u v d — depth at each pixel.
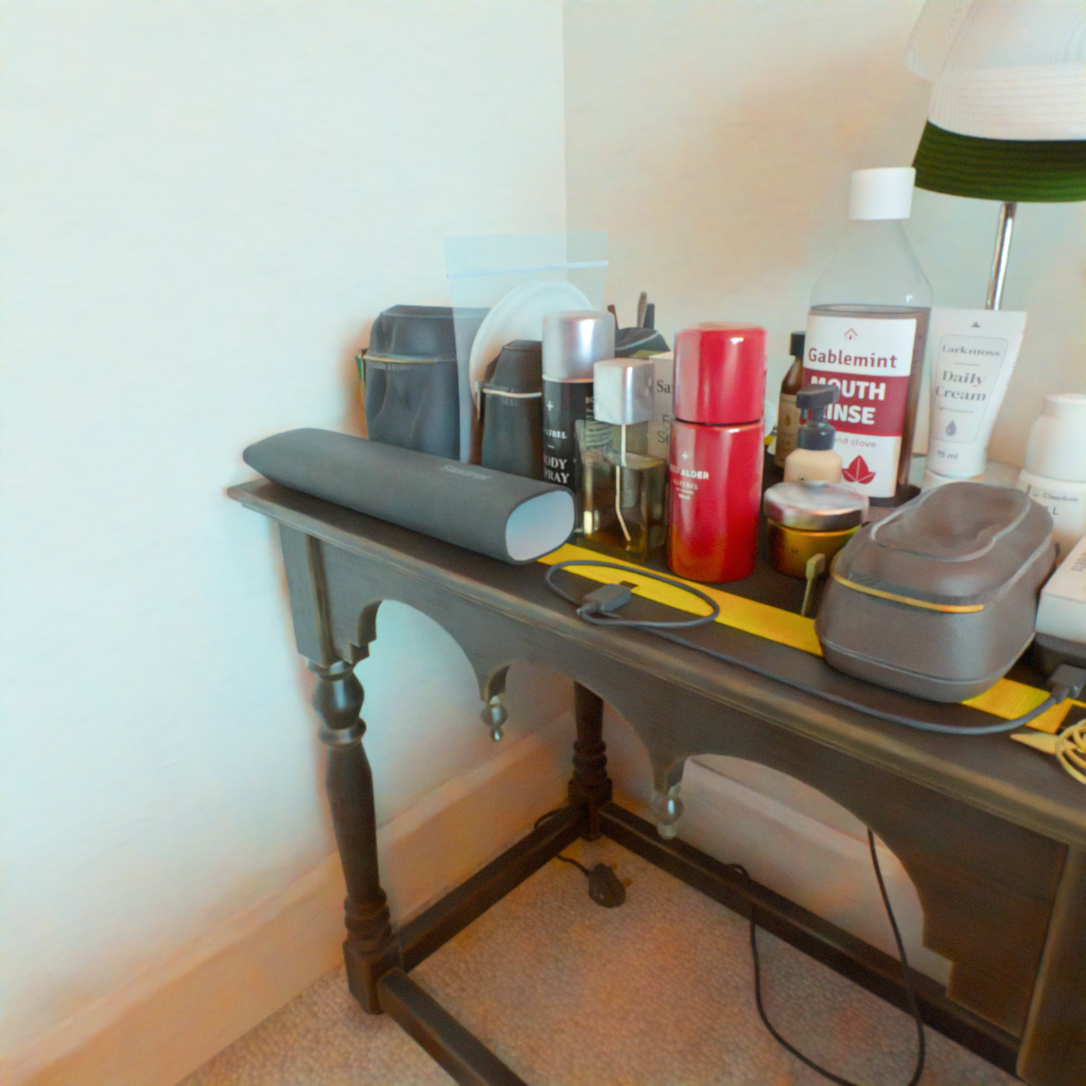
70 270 0.642
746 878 1.010
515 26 0.900
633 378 0.504
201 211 0.704
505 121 0.919
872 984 0.901
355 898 0.869
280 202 0.752
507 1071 0.795
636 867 1.131
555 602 0.490
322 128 0.766
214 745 0.827
